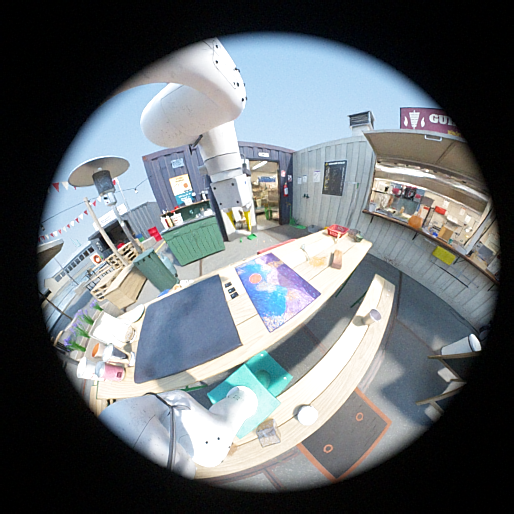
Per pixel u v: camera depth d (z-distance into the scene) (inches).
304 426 5.68
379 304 21.44
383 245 58.48
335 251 23.65
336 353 15.38
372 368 17.72
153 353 7.79
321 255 24.79
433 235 21.17
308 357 26.90
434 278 26.04
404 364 12.79
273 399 8.14
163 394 2.43
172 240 61.20
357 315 20.92
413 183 43.14
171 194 57.80
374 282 28.06
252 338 11.40
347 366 12.70
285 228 127.05
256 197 205.17
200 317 13.64
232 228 101.49
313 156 73.32
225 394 8.46
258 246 92.76
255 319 13.55
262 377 16.32
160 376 5.48
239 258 79.40
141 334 9.17
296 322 12.71
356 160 47.21
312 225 114.70
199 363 8.04
